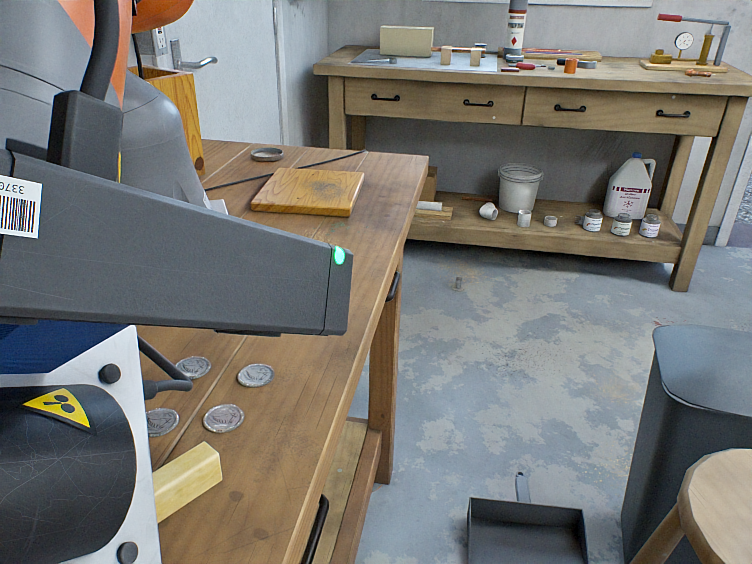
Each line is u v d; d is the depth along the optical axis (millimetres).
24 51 167
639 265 2877
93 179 108
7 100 160
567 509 1523
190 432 558
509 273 2778
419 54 2653
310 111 2792
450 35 2857
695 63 2503
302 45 2573
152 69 1120
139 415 190
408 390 2024
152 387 226
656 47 2729
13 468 135
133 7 229
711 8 2624
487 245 2745
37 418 146
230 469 519
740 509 847
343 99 2532
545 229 2730
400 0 2825
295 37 2471
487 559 1468
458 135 3069
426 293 2600
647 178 2768
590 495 1652
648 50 2740
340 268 176
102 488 152
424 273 2761
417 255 2923
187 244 126
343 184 1105
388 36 2641
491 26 2807
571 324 2407
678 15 2409
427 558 1470
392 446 1629
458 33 2846
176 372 247
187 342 683
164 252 121
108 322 115
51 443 144
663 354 1271
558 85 2313
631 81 2262
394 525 1551
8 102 160
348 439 1536
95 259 108
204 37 1697
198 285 129
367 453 1496
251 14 2007
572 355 2222
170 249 123
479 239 2738
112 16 123
